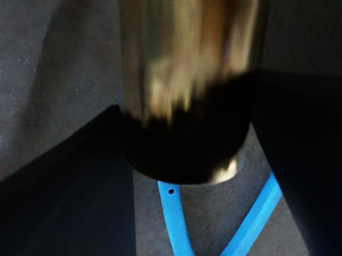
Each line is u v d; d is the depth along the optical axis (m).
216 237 0.125
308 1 0.091
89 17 0.067
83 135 0.050
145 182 0.095
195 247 0.122
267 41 0.091
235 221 0.126
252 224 0.119
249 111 0.052
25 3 0.060
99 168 0.052
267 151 0.059
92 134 0.053
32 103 0.070
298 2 0.089
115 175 0.059
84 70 0.071
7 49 0.063
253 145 0.109
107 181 0.054
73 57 0.069
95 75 0.073
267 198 0.116
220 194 0.114
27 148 0.074
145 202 0.099
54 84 0.070
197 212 0.112
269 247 0.148
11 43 0.062
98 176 0.051
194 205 0.110
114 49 0.072
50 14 0.063
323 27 0.098
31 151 0.075
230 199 0.118
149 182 0.096
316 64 0.105
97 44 0.070
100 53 0.071
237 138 0.051
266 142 0.058
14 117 0.069
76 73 0.071
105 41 0.070
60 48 0.067
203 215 0.115
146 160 0.052
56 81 0.070
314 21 0.095
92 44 0.069
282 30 0.091
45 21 0.063
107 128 0.061
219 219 0.120
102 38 0.070
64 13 0.064
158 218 0.105
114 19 0.069
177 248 0.104
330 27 0.100
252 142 0.108
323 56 0.104
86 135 0.050
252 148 0.110
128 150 0.059
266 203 0.116
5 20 0.060
